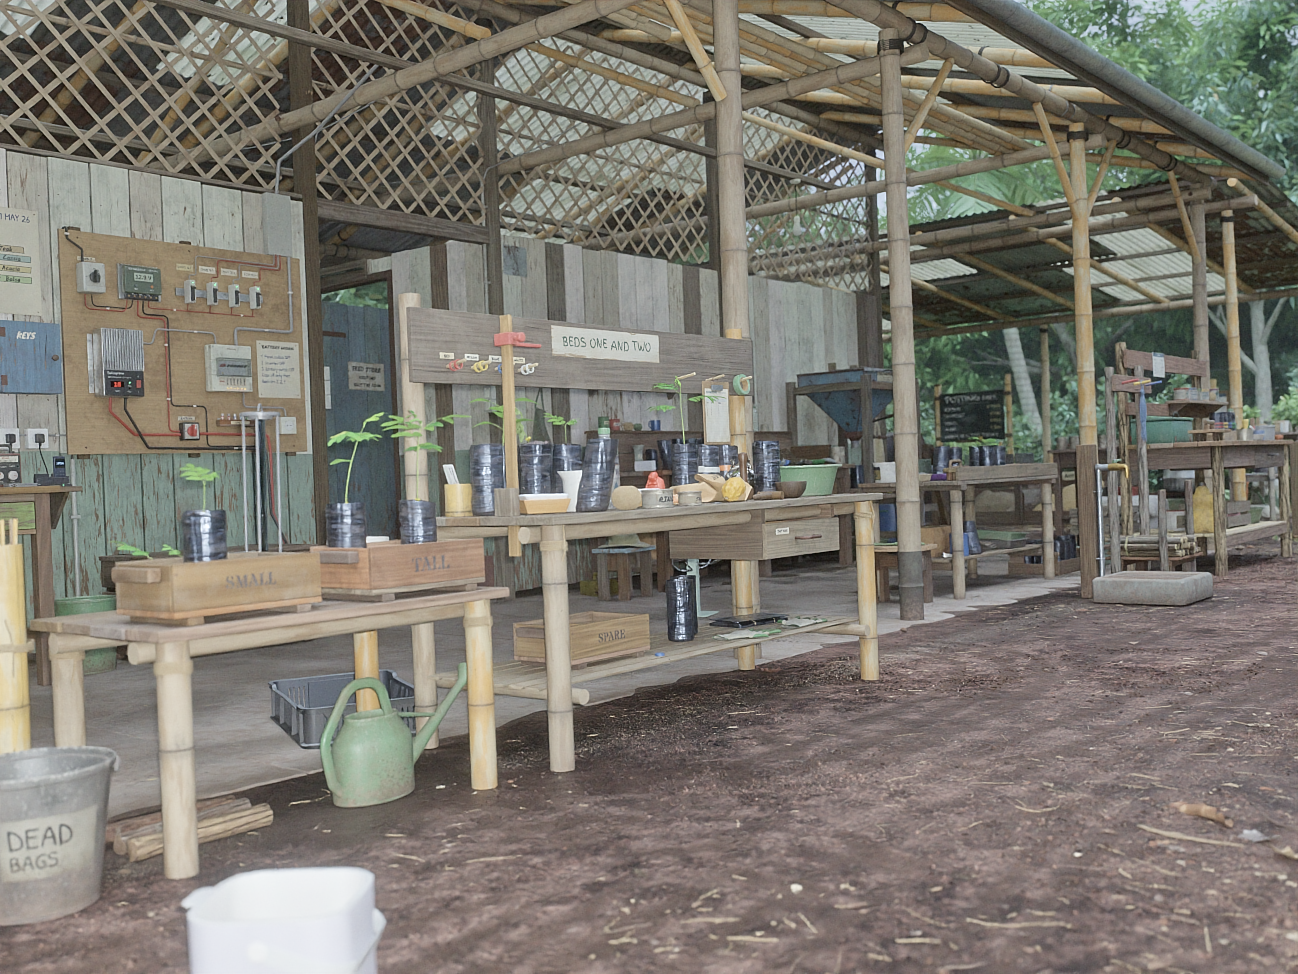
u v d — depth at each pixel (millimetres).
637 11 5241
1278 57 31366
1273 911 1916
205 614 2360
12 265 5315
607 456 3187
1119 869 2145
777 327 9723
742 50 5809
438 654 5206
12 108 7578
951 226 11329
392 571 2699
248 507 6151
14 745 2462
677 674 4450
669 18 5343
